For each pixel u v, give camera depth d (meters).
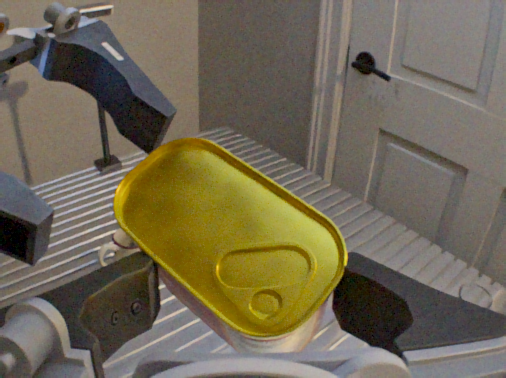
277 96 1.299
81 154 1.439
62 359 0.082
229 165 0.180
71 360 0.082
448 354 0.082
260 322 0.139
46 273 0.664
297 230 0.160
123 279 0.134
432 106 0.879
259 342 0.150
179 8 1.418
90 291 0.119
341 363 0.065
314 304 0.144
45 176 1.374
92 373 0.086
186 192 0.174
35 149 1.302
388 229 0.816
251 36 1.294
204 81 1.602
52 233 0.763
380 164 1.079
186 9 1.439
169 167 0.183
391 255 0.746
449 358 0.082
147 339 0.564
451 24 0.761
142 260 0.151
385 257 0.739
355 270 0.141
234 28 1.346
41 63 0.186
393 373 0.061
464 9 0.720
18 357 0.069
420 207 1.006
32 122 1.251
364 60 0.976
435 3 0.770
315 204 0.903
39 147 1.310
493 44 0.705
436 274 0.697
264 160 1.069
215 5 1.381
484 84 0.759
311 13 1.064
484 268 0.892
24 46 0.172
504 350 0.082
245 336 0.148
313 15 1.061
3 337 0.068
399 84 0.932
